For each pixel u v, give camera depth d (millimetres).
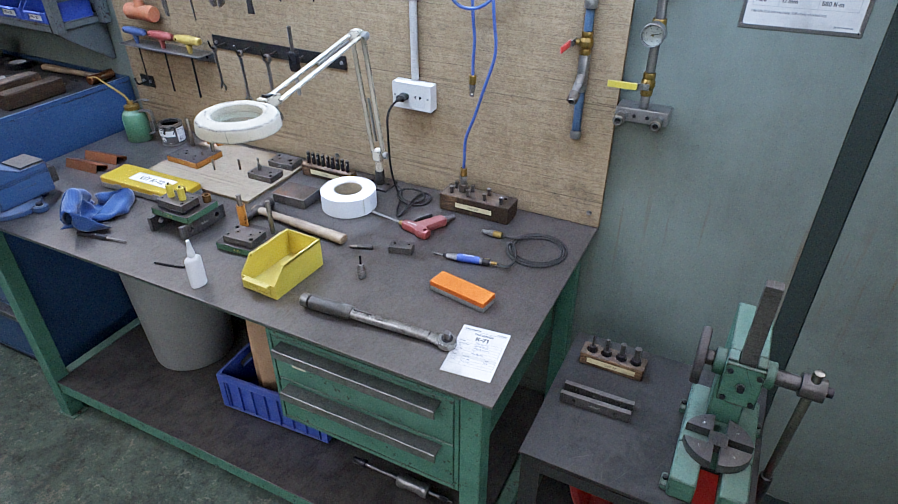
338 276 1530
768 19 1319
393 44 1717
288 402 1580
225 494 2021
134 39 2090
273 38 1892
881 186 1383
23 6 2102
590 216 1708
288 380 1530
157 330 2119
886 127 1324
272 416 2024
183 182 1863
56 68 2334
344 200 1735
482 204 1731
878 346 1562
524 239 1668
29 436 2220
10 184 1742
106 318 2471
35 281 2178
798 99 1369
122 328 2432
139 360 2281
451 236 1681
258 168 1940
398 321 1353
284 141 2085
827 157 1401
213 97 2131
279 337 1456
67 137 2151
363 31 1608
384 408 1408
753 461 1253
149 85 2239
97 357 2295
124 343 2356
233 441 1978
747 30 1347
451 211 1792
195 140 2201
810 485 1860
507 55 1585
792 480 1880
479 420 1273
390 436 1399
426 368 1268
